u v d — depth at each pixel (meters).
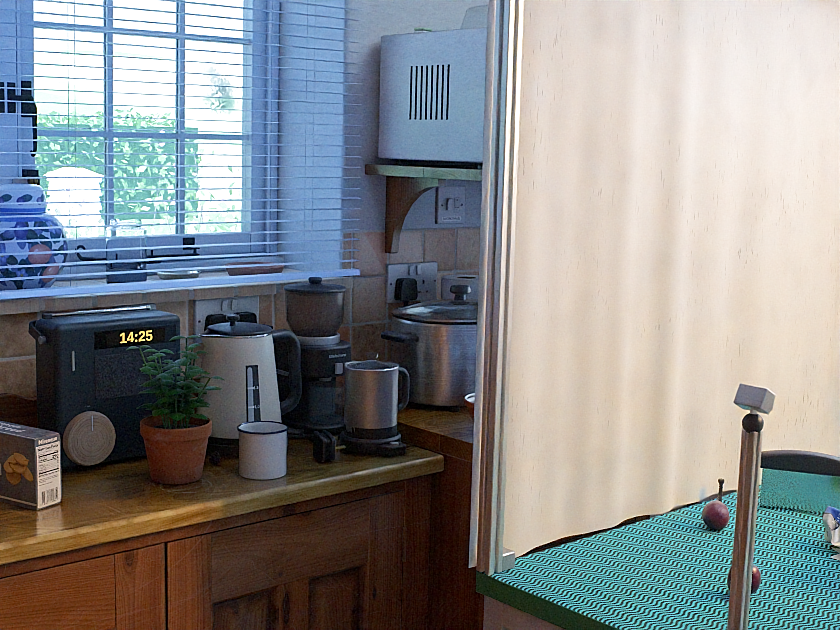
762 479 2.229
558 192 1.904
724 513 2.071
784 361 2.404
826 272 2.460
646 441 2.145
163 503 1.808
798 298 2.416
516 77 1.744
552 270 1.918
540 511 1.976
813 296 2.450
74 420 1.939
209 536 1.848
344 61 2.465
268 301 2.404
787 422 2.449
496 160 1.764
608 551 1.966
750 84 2.219
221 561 1.869
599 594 1.774
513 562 1.876
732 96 2.177
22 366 2.076
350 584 2.056
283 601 1.961
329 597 2.028
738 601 1.529
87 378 1.955
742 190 2.246
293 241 2.389
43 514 1.737
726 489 2.337
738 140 2.217
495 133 1.758
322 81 2.379
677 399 2.175
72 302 2.105
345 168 2.497
